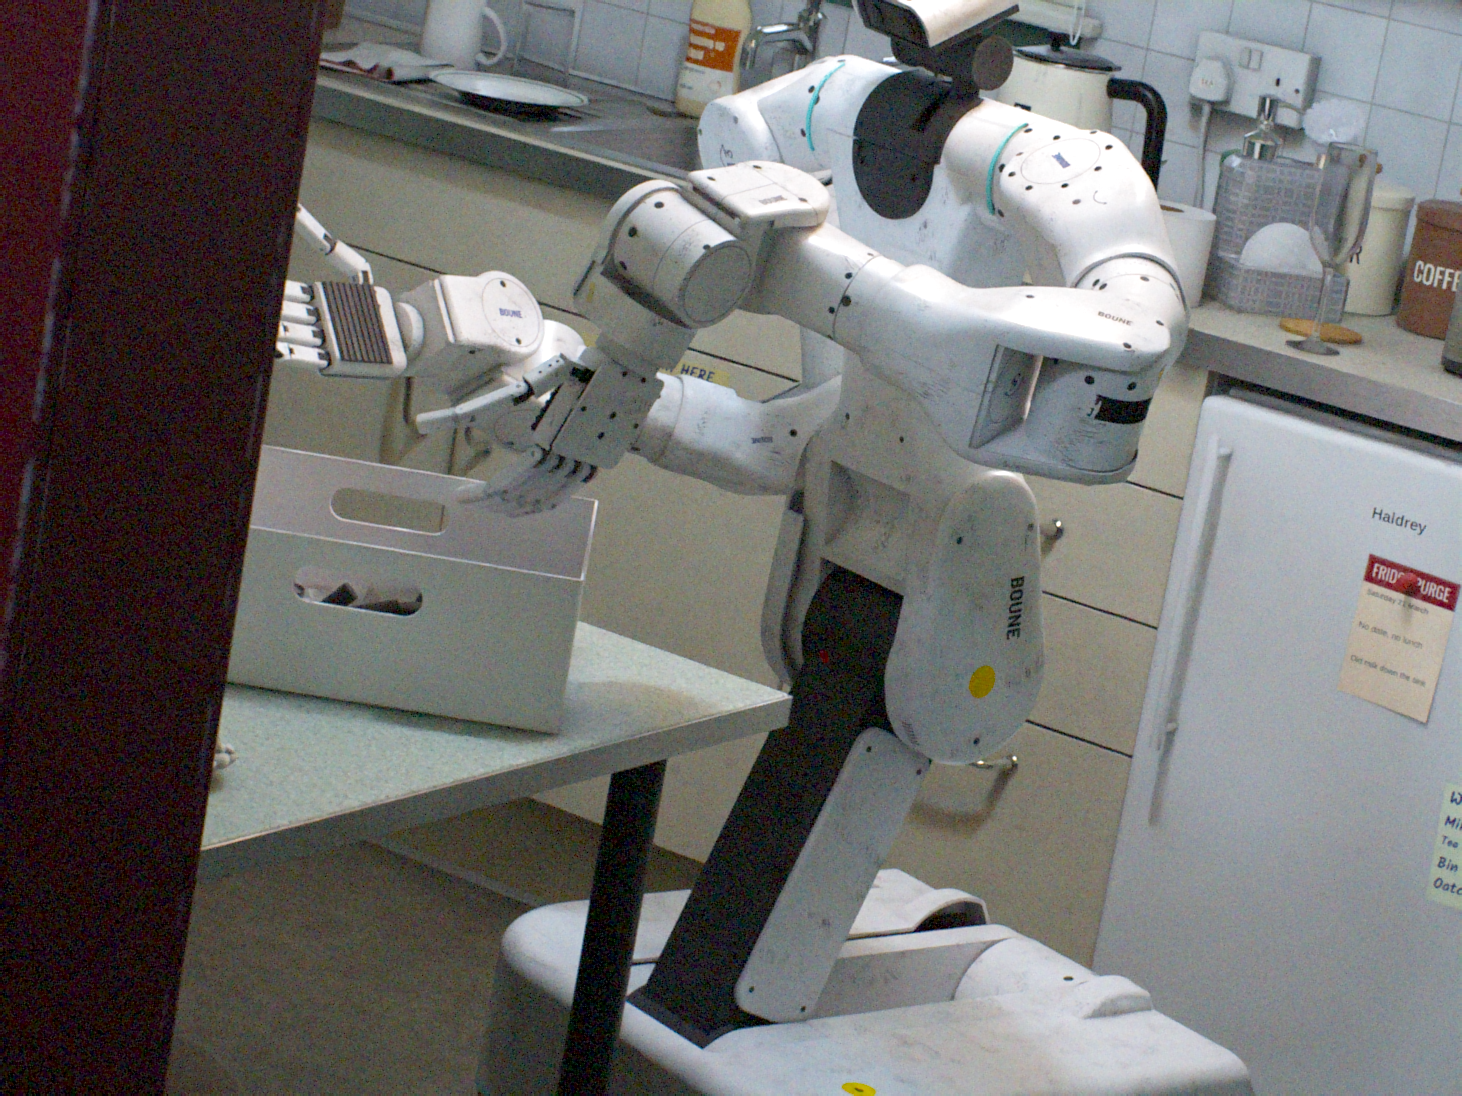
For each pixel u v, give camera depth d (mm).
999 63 3352
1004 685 3475
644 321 2984
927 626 3399
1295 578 4123
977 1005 3615
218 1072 2964
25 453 1987
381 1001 4389
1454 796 4051
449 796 2799
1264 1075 4187
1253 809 4169
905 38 3349
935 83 3402
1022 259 3403
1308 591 4117
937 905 3802
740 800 3517
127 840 2126
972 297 2981
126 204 1998
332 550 2910
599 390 2997
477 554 3176
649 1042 3399
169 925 2175
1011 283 3414
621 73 5150
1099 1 4787
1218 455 4121
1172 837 4221
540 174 4579
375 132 4729
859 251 3023
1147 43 4759
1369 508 4074
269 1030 4250
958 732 3454
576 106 4963
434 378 3456
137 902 2146
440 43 5058
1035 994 3672
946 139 3334
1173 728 4198
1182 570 4190
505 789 2856
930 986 3761
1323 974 4142
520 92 4916
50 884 2081
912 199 3354
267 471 3154
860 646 3472
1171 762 4214
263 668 2926
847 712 3472
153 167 2008
